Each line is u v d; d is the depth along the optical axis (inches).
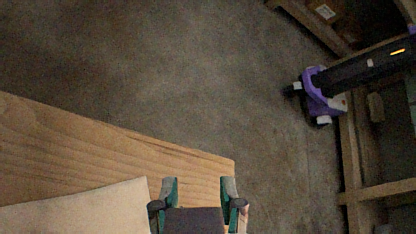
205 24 63.17
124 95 44.67
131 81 46.10
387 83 117.30
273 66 82.18
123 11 45.71
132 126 45.24
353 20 107.03
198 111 57.85
